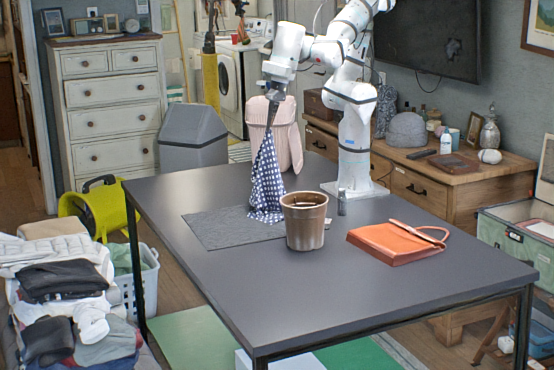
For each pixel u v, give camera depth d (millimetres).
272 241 2451
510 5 3416
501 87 3559
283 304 2021
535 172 3432
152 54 4966
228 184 3051
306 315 1957
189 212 2745
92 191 4660
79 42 4726
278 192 2603
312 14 5310
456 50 3558
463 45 3500
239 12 7389
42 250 2642
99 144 4977
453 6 3505
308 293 2079
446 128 3454
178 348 3111
